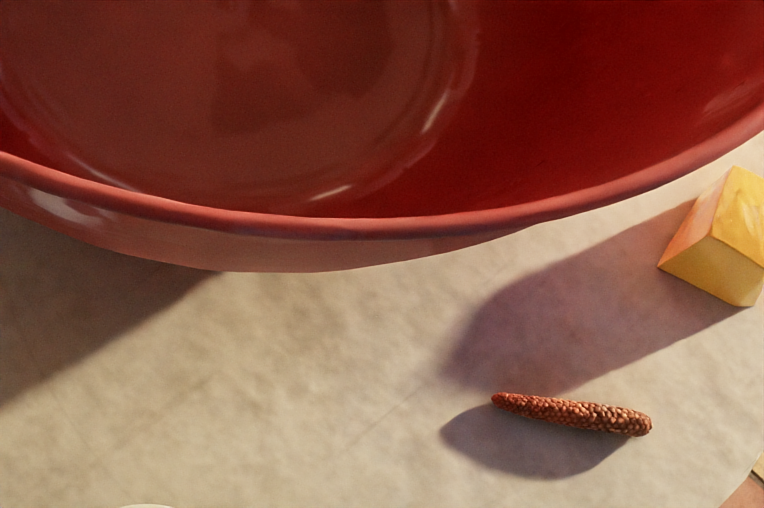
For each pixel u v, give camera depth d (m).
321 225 0.221
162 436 0.355
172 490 0.350
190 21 0.401
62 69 0.387
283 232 0.220
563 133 0.361
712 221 0.391
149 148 0.382
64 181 0.215
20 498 0.340
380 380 0.374
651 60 0.352
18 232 0.369
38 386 0.353
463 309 0.388
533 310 0.393
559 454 0.376
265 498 0.354
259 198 0.382
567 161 0.341
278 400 0.366
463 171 0.381
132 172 0.377
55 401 0.353
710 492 0.382
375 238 0.224
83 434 0.351
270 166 0.388
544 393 0.383
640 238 0.410
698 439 0.387
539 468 0.374
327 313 0.379
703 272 0.401
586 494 0.373
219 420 0.360
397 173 0.390
